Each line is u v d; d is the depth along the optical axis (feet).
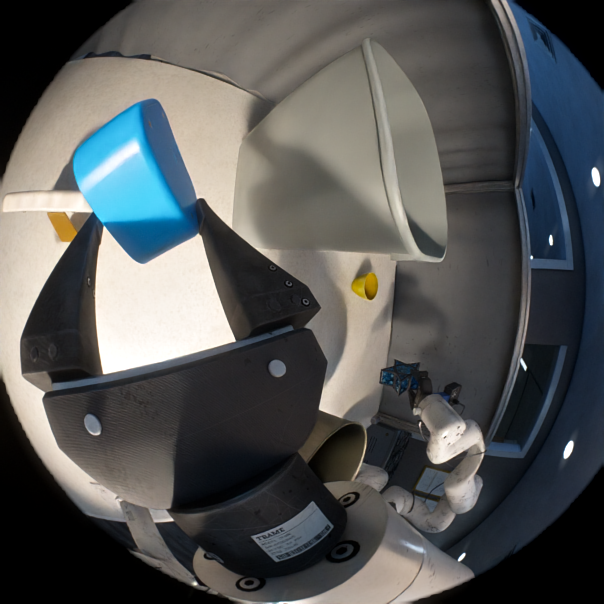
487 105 1.051
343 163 0.651
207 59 0.840
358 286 2.383
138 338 0.933
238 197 1.320
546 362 4.740
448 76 0.938
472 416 2.298
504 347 2.193
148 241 0.254
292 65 1.102
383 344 3.291
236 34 0.668
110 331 0.787
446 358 2.834
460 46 0.572
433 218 1.169
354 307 2.600
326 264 2.191
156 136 0.189
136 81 0.572
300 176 0.819
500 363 2.208
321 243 0.919
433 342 3.011
